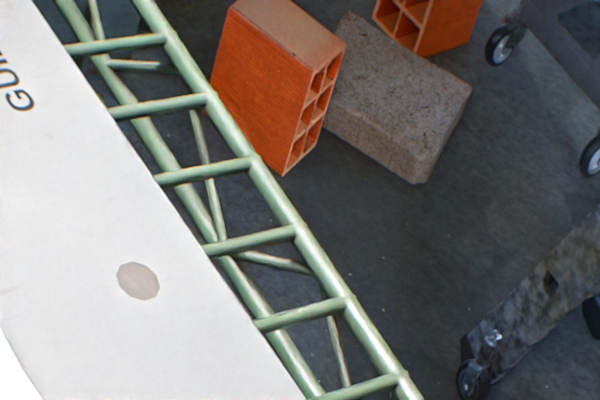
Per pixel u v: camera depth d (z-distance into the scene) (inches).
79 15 21.58
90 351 15.17
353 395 16.68
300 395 15.73
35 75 17.64
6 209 16.07
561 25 147.44
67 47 18.92
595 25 153.25
